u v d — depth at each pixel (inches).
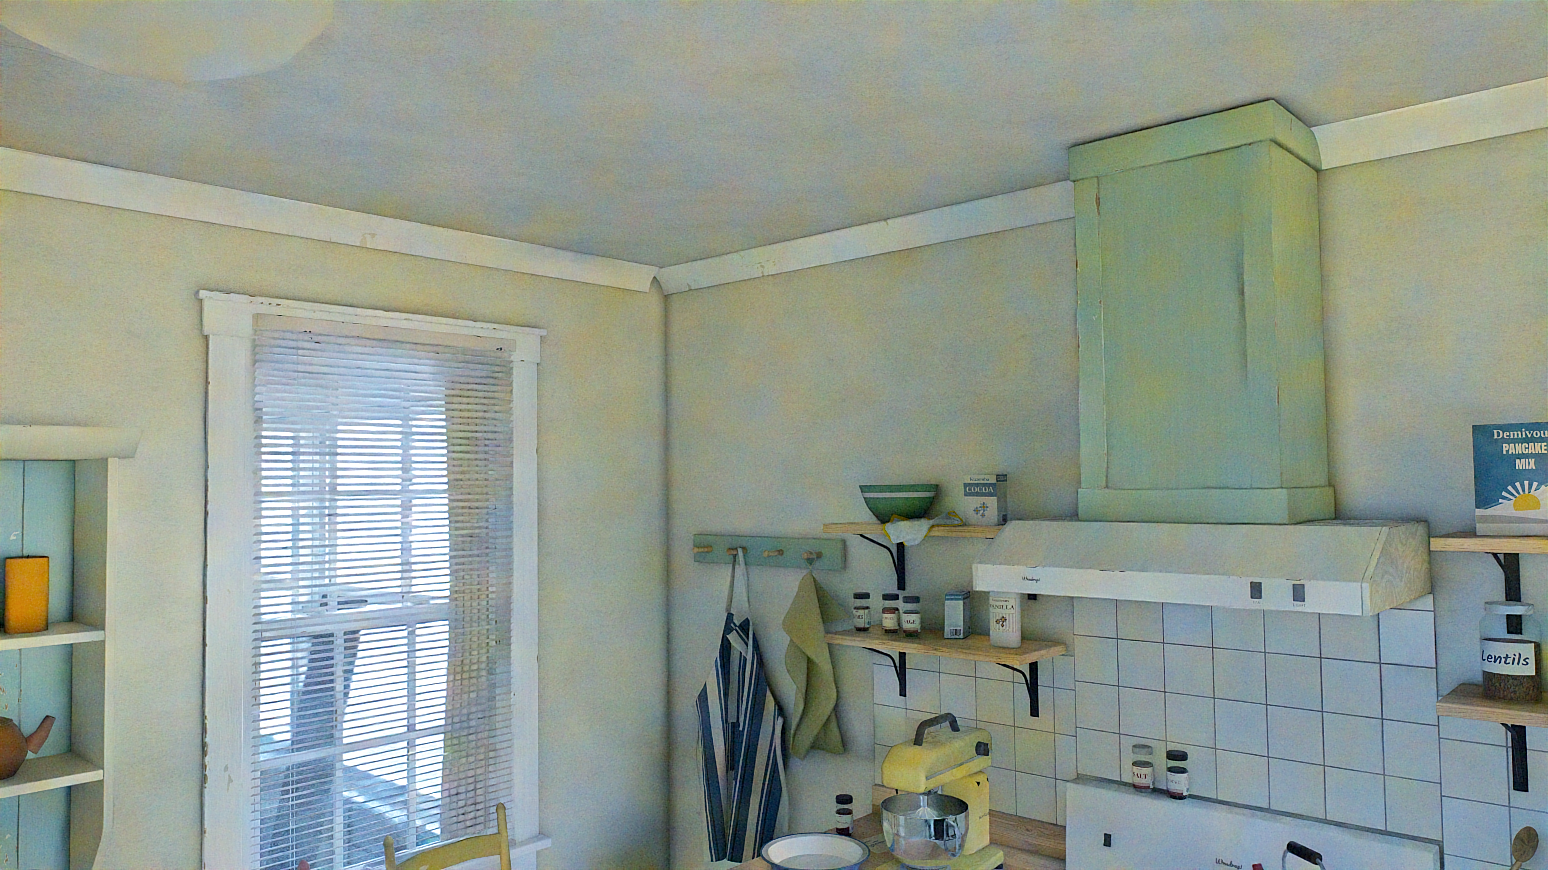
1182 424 83.44
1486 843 78.85
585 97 77.68
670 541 141.11
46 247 90.88
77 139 85.24
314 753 108.45
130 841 93.72
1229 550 77.40
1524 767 77.38
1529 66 73.72
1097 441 87.88
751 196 105.32
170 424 97.55
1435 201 82.37
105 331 93.94
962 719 109.80
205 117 80.66
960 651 99.84
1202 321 82.58
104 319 93.92
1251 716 90.48
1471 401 80.45
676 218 113.71
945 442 112.34
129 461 94.93
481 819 120.23
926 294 114.44
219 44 31.76
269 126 82.91
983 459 109.17
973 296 110.45
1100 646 99.83
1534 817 76.91
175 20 30.28
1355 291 86.06
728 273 134.16
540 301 128.25
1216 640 92.61
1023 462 106.06
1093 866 96.52
